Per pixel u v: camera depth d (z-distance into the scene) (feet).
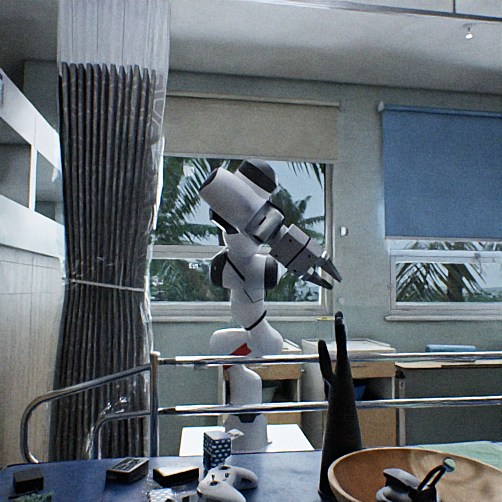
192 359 4.614
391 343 11.272
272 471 3.988
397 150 11.478
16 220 5.709
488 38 9.444
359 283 11.252
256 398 5.274
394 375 9.415
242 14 8.671
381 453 3.405
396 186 11.403
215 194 3.191
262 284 4.650
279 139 11.039
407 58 10.280
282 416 9.041
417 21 8.862
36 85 10.440
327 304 11.269
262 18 8.796
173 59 10.390
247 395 5.232
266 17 8.762
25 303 6.449
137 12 6.612
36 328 6.928
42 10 8.585
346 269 11.227
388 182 11.379
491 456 4.253
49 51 10.072
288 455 4.398
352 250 11.281
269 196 3.639
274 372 9.074
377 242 11.388
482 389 11.542
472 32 9.228
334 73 11.015
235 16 8.736
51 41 9.663
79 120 6.133
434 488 2.147
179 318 10.473
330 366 3.517
